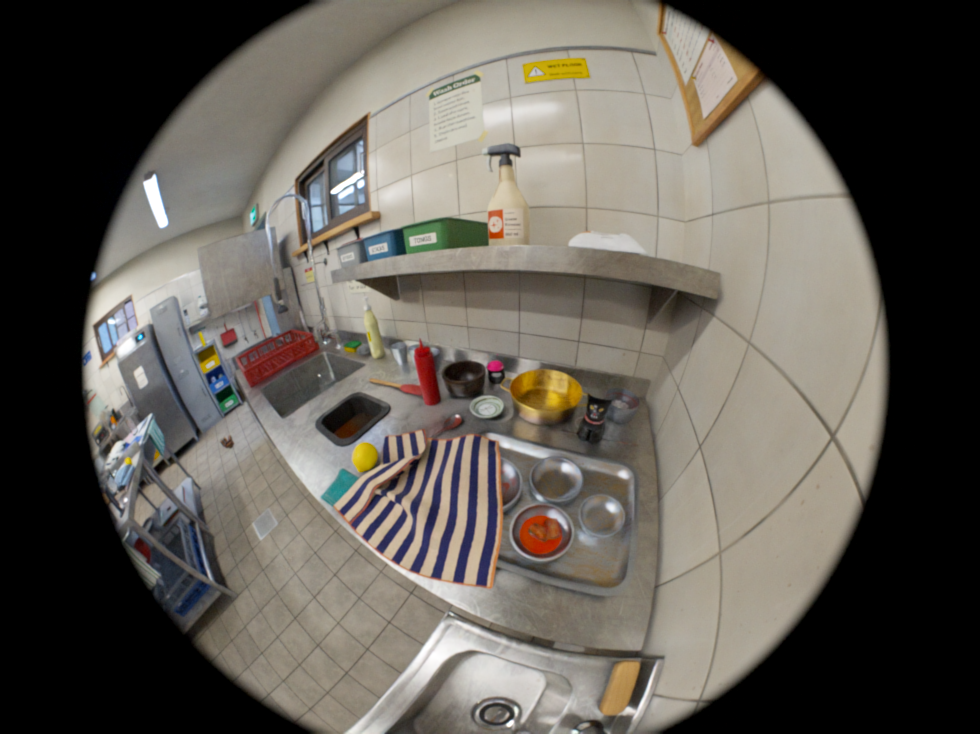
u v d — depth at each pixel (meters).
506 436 0.533
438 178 0.612
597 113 0.326
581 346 0.690
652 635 0.125
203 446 1.243
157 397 0.716
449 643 0.168
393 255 0.528
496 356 0.830
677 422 0.399
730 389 0.221
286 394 0.935
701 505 0.213
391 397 0.729
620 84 0.234
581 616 0.192
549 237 0.580
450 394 0.734
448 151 0.548
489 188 0.573
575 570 0.264
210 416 1.528
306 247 1.019
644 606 0.174
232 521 0.746
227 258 0.766
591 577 0.247
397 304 0.953
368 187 0.726
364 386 0.794
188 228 0.848
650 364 0.605
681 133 0.238
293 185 0.904
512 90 0.363
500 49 0.263
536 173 0.498
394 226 0.773
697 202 0.290
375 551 0.300
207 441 1.325
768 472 0.103
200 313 1.389
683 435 0.355
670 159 0.311
